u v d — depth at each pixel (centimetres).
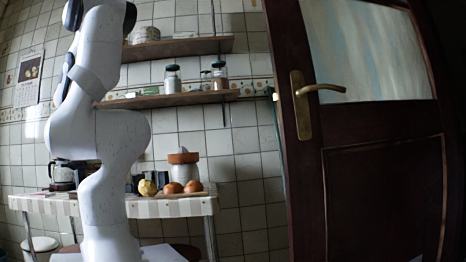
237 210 135.0
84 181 44.1
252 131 142.0
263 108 144.5
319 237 63.5
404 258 66.1
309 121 67.2
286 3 72.7
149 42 122.5
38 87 129.7
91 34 43.5
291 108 67.7
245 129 141.7
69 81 68.0
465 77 175.5
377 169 69.3
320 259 62.5
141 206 76.8
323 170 65.9
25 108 127.7
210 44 131.9
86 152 44.3
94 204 41.9
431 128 73.1
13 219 114.6
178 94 120.2
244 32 150.3
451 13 189.0
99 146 45.1
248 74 146.5
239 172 138.1
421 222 68.7
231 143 139.9
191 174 114.2
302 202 64.4
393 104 72.0
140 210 76.5
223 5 151.8
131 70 139.6
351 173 68.2
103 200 42.9
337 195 66.8
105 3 51.1
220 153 138.5
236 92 123.7
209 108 141.3
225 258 130.0
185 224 130.8
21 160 122.6
